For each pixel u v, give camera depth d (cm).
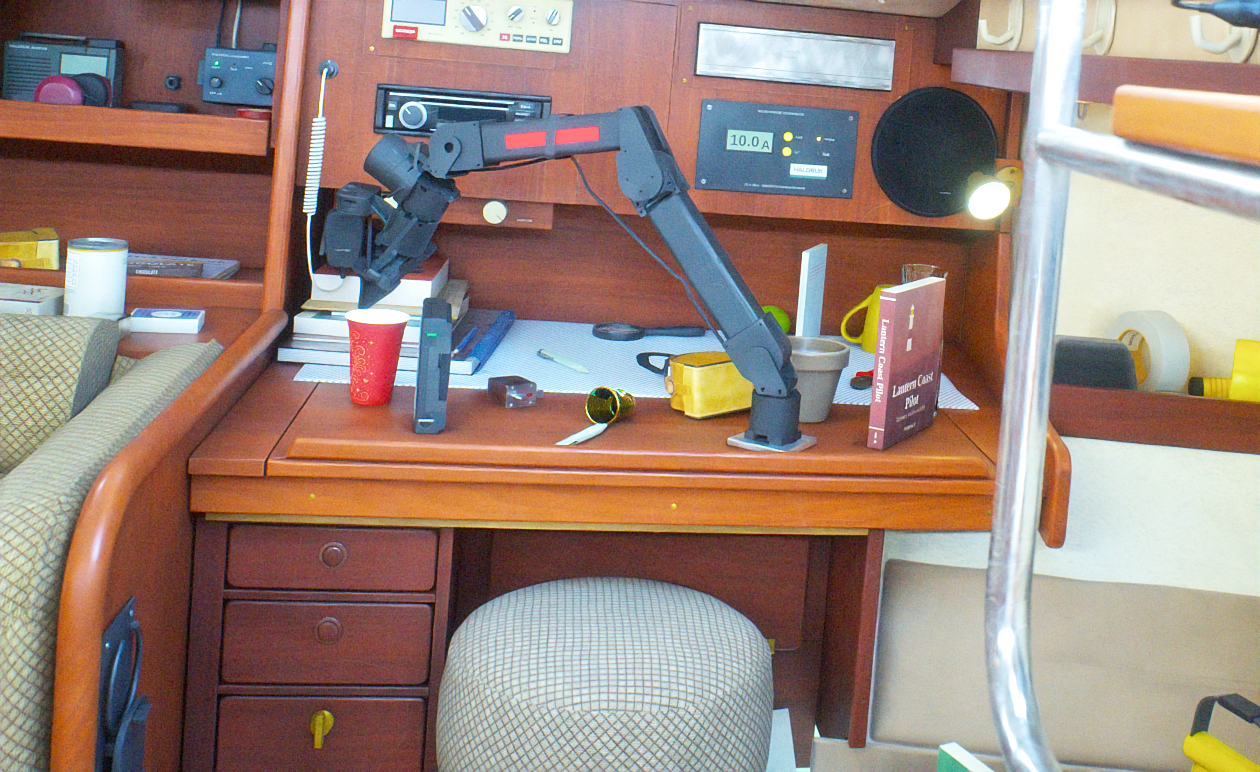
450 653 155.8
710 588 186.3
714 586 186.4
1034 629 178.5
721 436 178.9
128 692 131.5
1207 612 179.2
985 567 183.0
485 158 178.5
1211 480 187.6
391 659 160.0
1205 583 181.7
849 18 218.9
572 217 238.6
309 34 202.7
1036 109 96.5
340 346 197.4
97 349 168.8
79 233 234.1
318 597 158.1
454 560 167.7
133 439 135.1
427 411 167.7
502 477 157.6
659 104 213.6
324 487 154.9
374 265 177.9
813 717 191.6
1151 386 200.4
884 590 181.6
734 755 151.2
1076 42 96.3
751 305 175.5
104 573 119.5
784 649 188.7
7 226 231.6
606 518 161.6
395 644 160.1
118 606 128.1
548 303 238.2
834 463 166.1
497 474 157.5
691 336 235.8
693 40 214.0
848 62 217.7
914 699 174.9
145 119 203.3
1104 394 189.7
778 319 236.7
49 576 119.6
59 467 132.3
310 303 205.5
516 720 145.0
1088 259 214.3
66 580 118.2
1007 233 222.8
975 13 201.3
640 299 241.4
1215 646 177.3
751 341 174.0
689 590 173.7
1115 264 213.5
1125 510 186.0
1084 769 170.9
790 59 215.8
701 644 157.2
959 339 253.6
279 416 169.0
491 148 178.4
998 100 224.8
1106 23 151.3
